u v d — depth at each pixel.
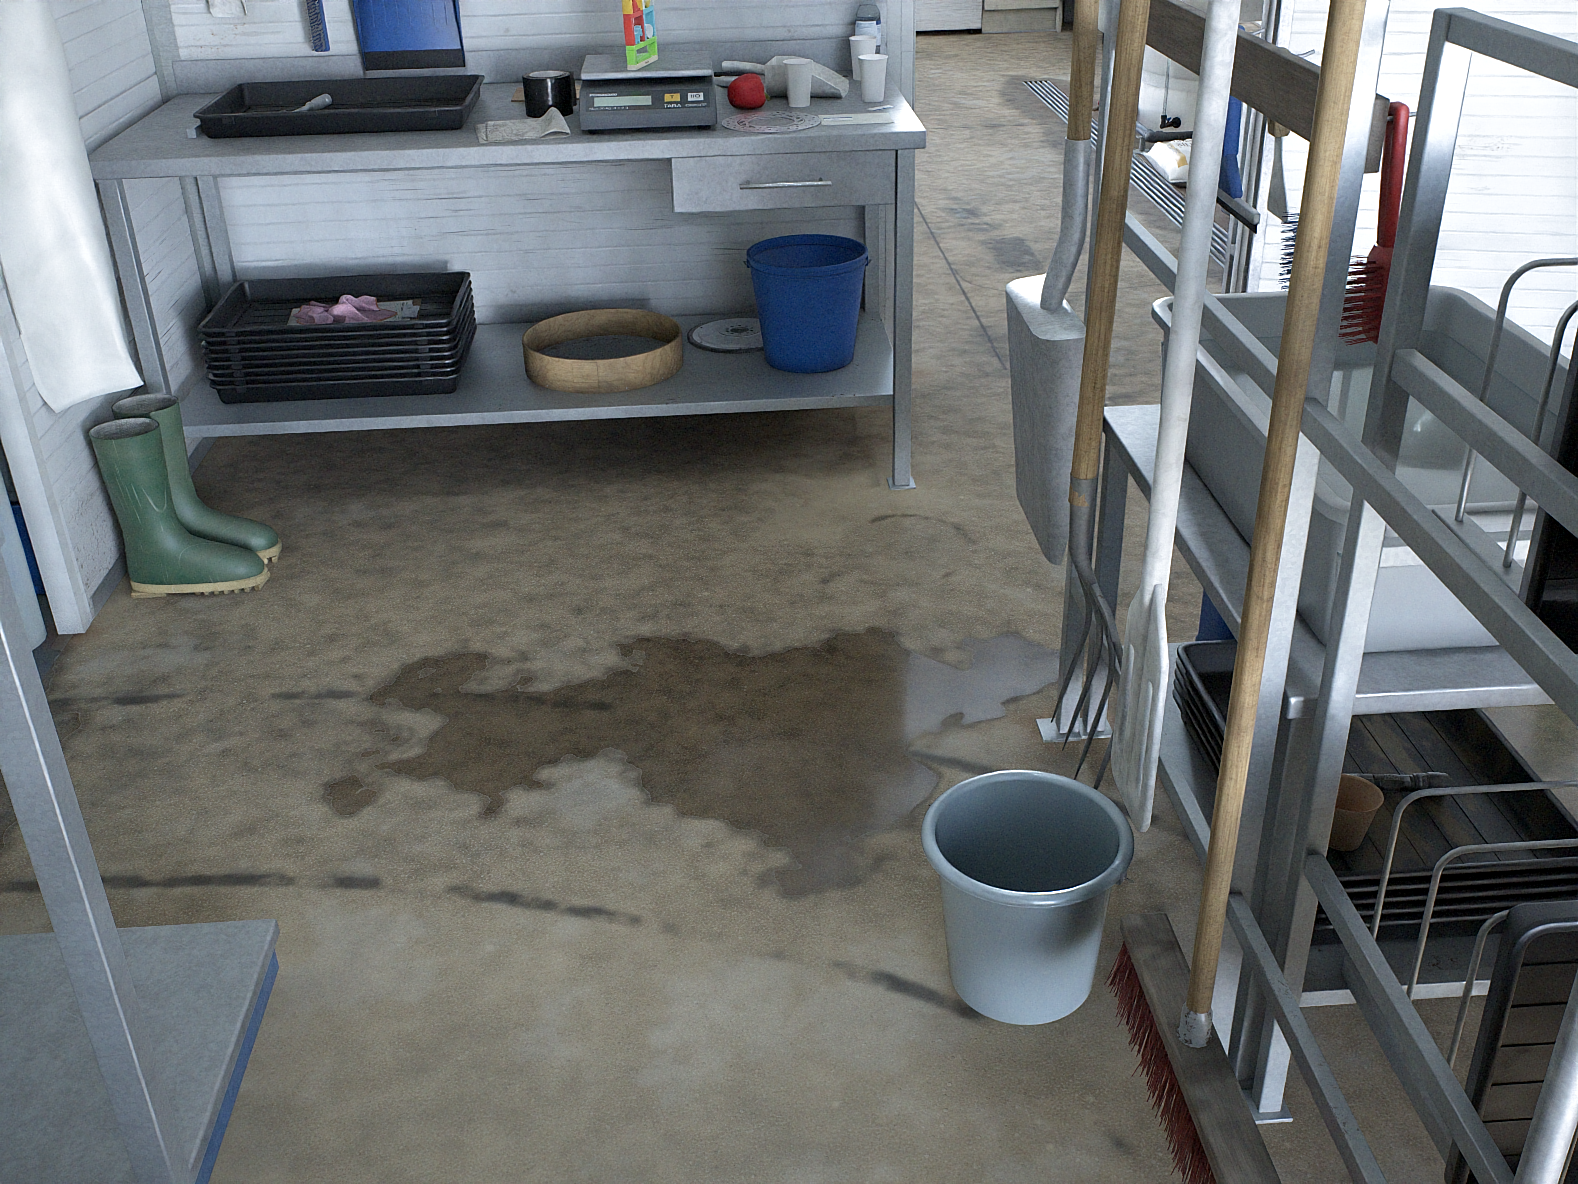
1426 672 1.780
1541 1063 1.521
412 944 2.328
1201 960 1.697
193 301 3.997
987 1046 2.118
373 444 4.060
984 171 6.570
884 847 2.510
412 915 2.387
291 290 3.947
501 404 3.664
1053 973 2.083
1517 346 2.198
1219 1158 1.611
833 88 3.608
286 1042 2.155
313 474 3.896
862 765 2.715
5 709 1.338
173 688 2.997
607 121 3.321
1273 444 1.403
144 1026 1.565
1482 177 4.000
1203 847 1.969
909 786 2.657
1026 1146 1.964
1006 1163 1.941
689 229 4.139
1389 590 1.768
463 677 3.009
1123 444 2.389
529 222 4.101
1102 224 1.904
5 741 1.353
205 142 3.361
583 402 3.664
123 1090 1.559
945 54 9.168
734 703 2.904
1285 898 1.855
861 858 2.486
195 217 4.033
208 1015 2.064
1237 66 1.795
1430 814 2.146
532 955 2.301
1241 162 4.626
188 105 3.741
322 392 3.699
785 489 3.751
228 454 4.023
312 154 3.245
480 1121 2.021
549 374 3.726
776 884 2.433
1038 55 9.064
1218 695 2.431
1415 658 1.808
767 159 3.339
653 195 4.089
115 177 3.240
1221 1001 1.973
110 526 3.374
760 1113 2.022
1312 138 1.278
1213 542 2.085
